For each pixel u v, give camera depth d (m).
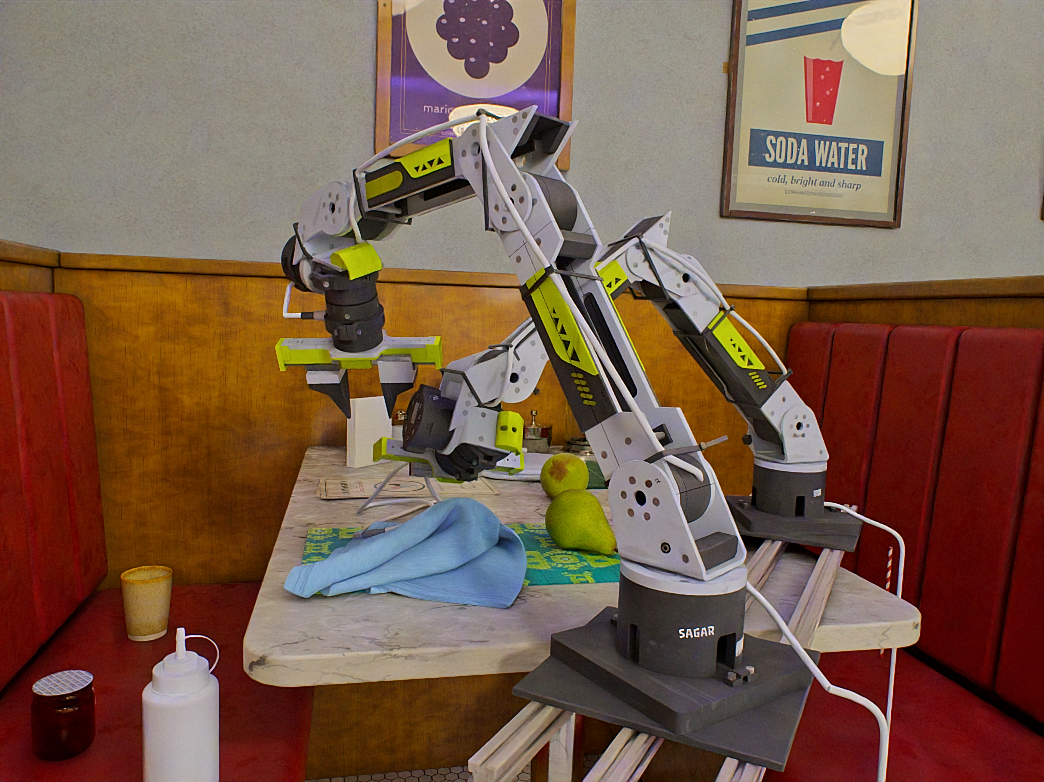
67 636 1.332
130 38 1.513
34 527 1.234
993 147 1.946
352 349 0.859
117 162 1.530
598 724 1.856
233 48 1.554
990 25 1.909
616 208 1.755
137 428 1.571
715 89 1.776
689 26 1.748
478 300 1.692
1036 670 1.129
